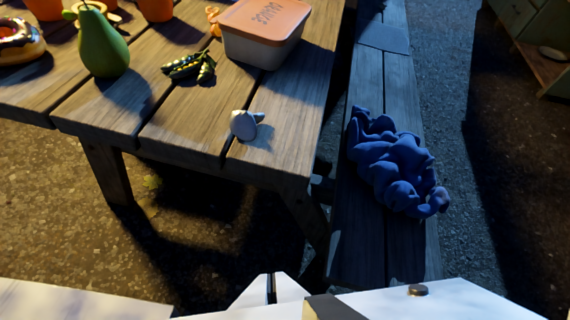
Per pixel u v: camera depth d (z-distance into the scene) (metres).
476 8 3.090
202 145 0.396
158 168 1.242
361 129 0.834
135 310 0.390
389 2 1.688
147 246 1.028
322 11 0.725
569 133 1.851
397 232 0.719
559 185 1.534
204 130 0.414
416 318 0.076
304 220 0.906
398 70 1.213
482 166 1.543
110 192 1.044
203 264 1.017
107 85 0.444
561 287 1.162
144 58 0.500
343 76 1.893
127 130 0.394
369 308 0.084
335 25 0.686
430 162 0.778
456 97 1.933
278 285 0.149
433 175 0.761
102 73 0.434
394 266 0.661
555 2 2.188
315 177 0.838
